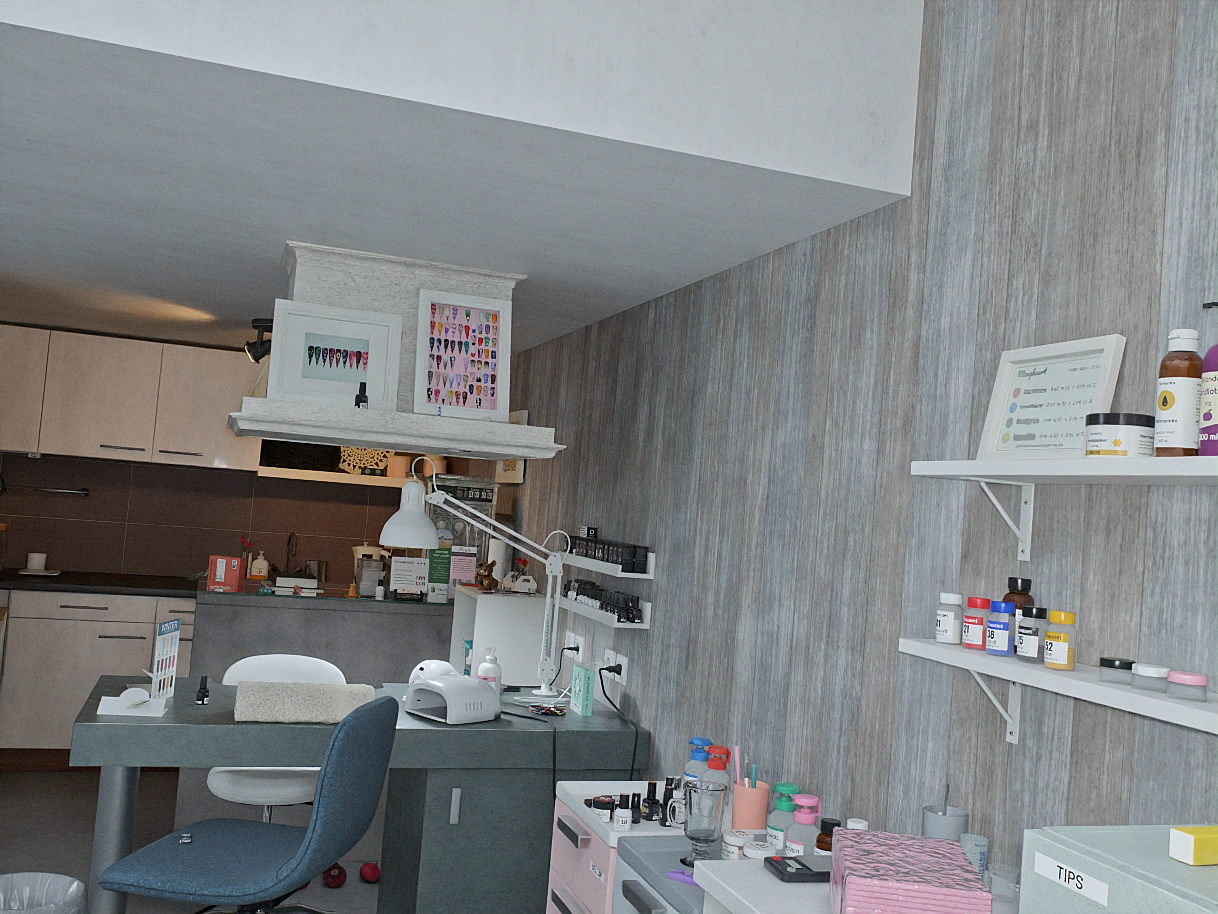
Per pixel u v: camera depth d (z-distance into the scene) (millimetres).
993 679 1817
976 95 2005
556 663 4044
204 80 1857
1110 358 1606
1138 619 1547
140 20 1739
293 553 5883
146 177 2509
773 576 2555
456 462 6083
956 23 2083
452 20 1895
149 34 1743
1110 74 1695
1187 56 1558
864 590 2197
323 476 5894
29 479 5688
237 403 5679
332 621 4294
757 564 2636
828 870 1642
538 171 2216
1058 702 1675
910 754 2007
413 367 3174
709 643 2844
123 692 2862
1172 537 1505
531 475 4606
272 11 1802
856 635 2209
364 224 2787
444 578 4598
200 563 5938
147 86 1910
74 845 4229
